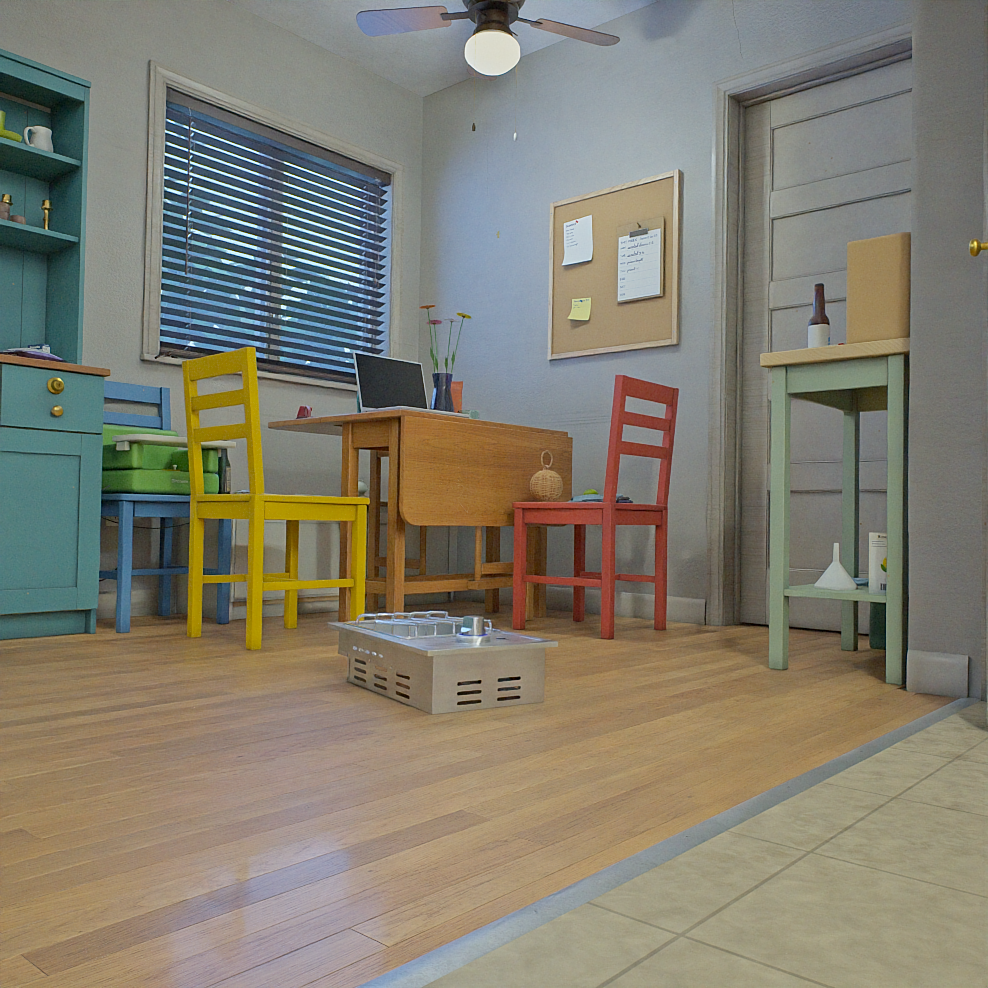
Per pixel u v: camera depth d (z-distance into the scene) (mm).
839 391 2834
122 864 1039
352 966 813
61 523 2907
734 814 1246
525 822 1207
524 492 3493
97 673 2264
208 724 1737
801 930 900
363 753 1543
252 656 2576
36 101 3249
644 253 3772
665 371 3725
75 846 1093
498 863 1061
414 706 1920
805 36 3380
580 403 3999
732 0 3579
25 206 3233
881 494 3269
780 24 3446
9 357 2774
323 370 4268
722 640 3101
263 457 3980
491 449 3352
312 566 3693
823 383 2454
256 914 916
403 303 4600
